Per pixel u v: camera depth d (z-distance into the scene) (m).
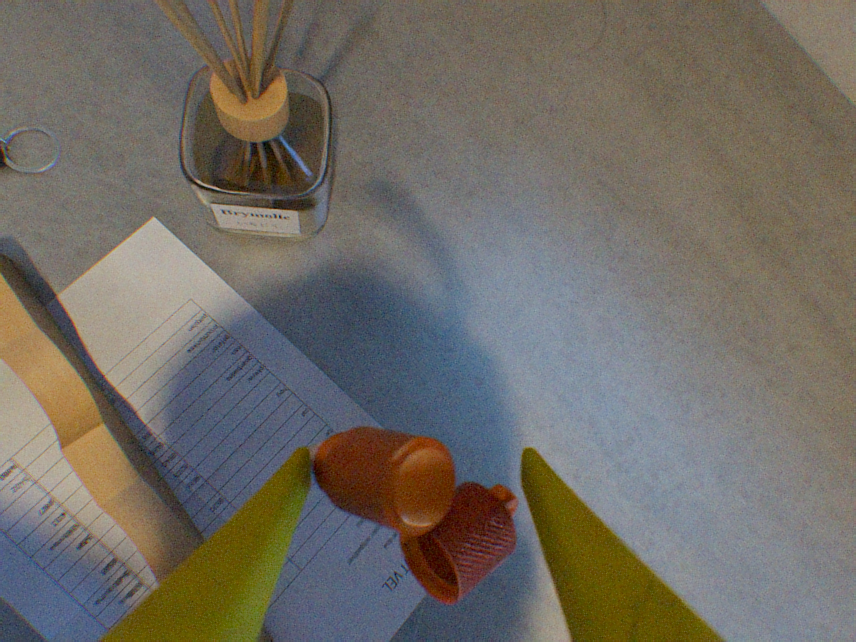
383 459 0.141
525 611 0.329
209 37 0.373
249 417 0.326
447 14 0.407
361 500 0.144
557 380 0.362
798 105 0.441
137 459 0.292
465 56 0.402
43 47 0.354
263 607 0.117
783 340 0.395
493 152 0.389
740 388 0.381
